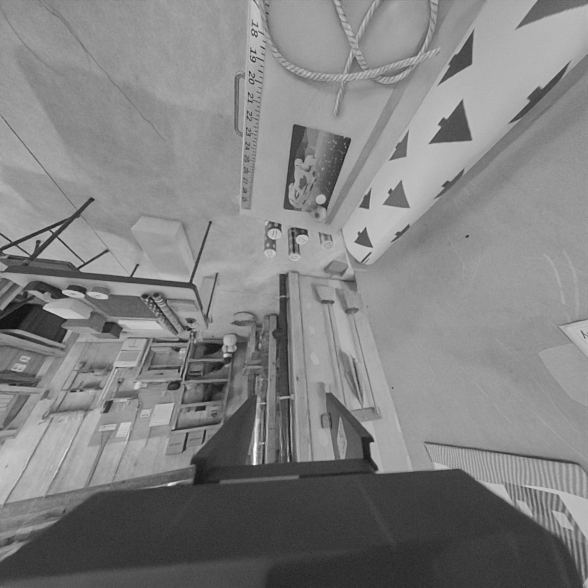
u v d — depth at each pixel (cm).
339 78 29.8
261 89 31.0
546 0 18.4
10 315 207.5
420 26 26.9
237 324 327.8
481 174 41.6
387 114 35.2
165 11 69.9
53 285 97.4
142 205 135.1
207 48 78.0
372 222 41.3
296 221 55.2
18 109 88.5
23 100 86.1
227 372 425.0
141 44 75.8
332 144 38.6
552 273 30.3
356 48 27.2
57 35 72.3
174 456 326.6
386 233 40.2
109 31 72.6
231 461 7.2
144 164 112.8
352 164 42.6
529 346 31.8
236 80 35.4
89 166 111.2
